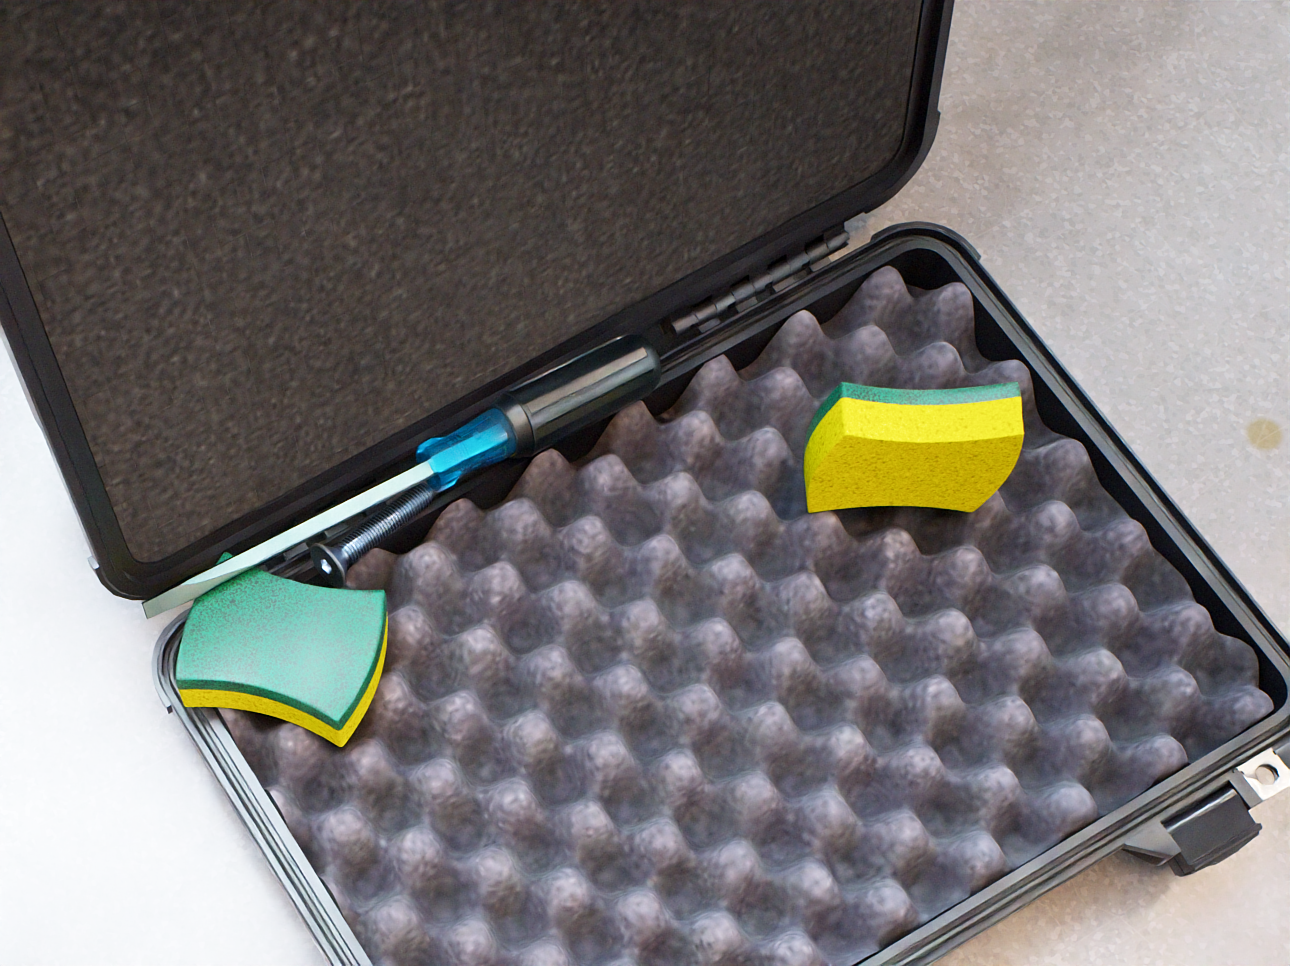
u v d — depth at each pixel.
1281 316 0.946
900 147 0.886
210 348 0.763
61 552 0.926
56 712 0.902
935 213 0.968
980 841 0.817
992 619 0.875
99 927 0.871
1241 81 0.986
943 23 0.827
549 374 0.853
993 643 0.855
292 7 0.661
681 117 0.799
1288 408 0.932
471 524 0.883
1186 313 0.948
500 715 0.868
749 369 0.917
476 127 0.746
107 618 0.915
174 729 0.898
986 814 0.832
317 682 0.811
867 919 0.818
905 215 0.968
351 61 0.691
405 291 0.794
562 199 0.800
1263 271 0.954
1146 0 1.002
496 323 0.838
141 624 0.914
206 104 0.674
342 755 0.843
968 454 0.810
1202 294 0.951
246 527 0.854
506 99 0.742
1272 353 0.941
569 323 0.862
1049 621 0.867
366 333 0.801
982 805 0.831
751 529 0.870
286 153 0.708
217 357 0.768
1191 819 0.822
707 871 0.828
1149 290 0.953
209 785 0.890
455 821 0.850
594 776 0.840
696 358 0.889
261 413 0.806
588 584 0.877
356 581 0.876
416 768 0.845
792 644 0.845
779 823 0.842
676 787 0.832
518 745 0.841
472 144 0.751
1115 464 0.868
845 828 0.828
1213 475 0.922
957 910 0.810
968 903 0.811
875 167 0.888
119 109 0.657
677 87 0.785
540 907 0.828
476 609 0.872
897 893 0.811
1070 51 0.994
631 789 0.851
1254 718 0.832
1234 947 0.855
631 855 0.835
